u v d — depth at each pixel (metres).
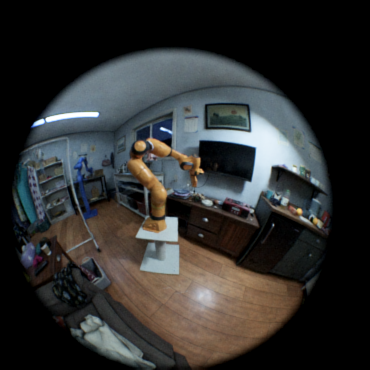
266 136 0.505
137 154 0.467
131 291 0.644
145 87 0.575
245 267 0.836
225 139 0.857
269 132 0.450
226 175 0.963
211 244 1.088
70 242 0.963
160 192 0.565
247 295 0.508
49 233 0.900
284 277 0.441
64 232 1.106
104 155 2.301
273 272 0.546
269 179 0.700
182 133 1.146
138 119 1.460
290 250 0.391
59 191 1.381
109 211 2.029
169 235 0.736
